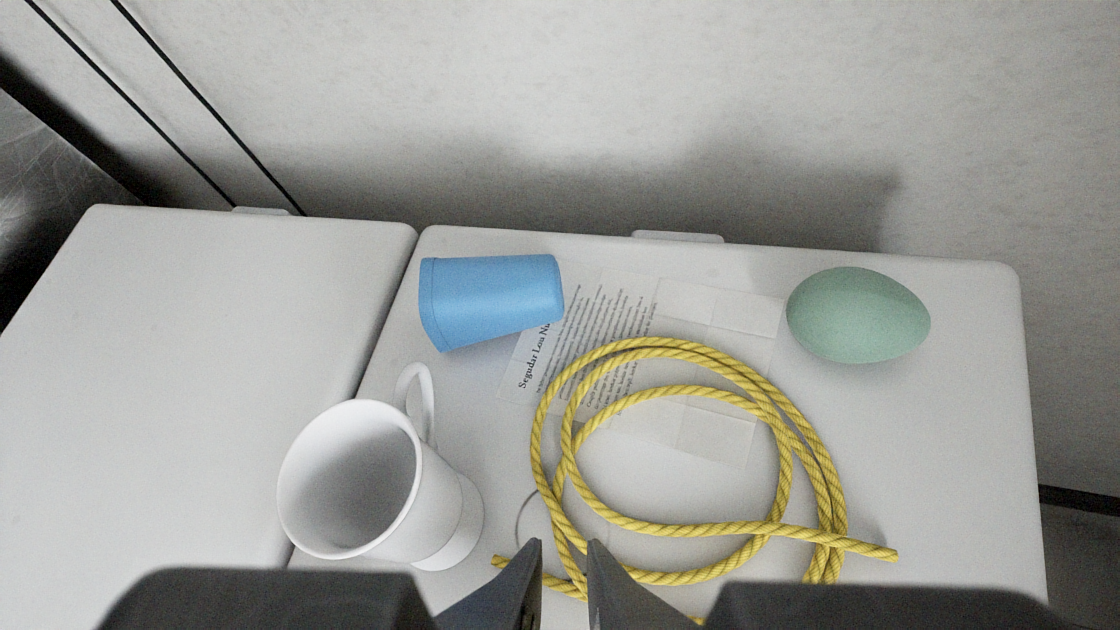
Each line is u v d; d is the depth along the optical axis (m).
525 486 0.391
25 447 0.532
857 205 0.537
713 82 0.462
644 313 0.427
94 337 0.576
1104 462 0.859
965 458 0.331
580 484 0.371
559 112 0.533
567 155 0.581
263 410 0.479
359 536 0.343
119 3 0.528
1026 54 0.380
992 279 0.372
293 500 0.301
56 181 0.699
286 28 0.531
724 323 0.406
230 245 0.585
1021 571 0.301
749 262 0.423
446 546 0.373
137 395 0.525
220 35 0.562
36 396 0.559
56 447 0.522
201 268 0.581
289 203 0.820
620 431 0.391
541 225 0.702
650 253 0.449
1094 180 0.449
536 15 0.451
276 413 0.474
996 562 0.305
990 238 0.530
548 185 0.631
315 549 0.279
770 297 0.406
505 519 0.385
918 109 0.435
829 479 0.338
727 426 0.374
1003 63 0.389
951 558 0.311
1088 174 0.446
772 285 0.410
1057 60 0.378
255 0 0.512
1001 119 0.425
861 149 0.481
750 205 0.575
